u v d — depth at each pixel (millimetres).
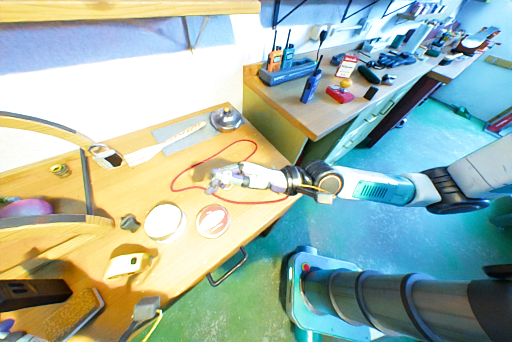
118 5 259
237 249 470
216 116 600
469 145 2102
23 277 320
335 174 304
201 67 607
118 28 412
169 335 816
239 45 640
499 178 266
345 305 510
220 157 565
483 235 1339
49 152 498
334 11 829
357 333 738
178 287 341
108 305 314
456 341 274
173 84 587
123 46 440
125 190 457
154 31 458
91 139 544
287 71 711
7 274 309
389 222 1321
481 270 1168
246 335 845
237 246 408
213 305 902
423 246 1230
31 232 265
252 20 605
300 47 854
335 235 1210
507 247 1297
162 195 459
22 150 457
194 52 547
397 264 1133
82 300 291
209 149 582
